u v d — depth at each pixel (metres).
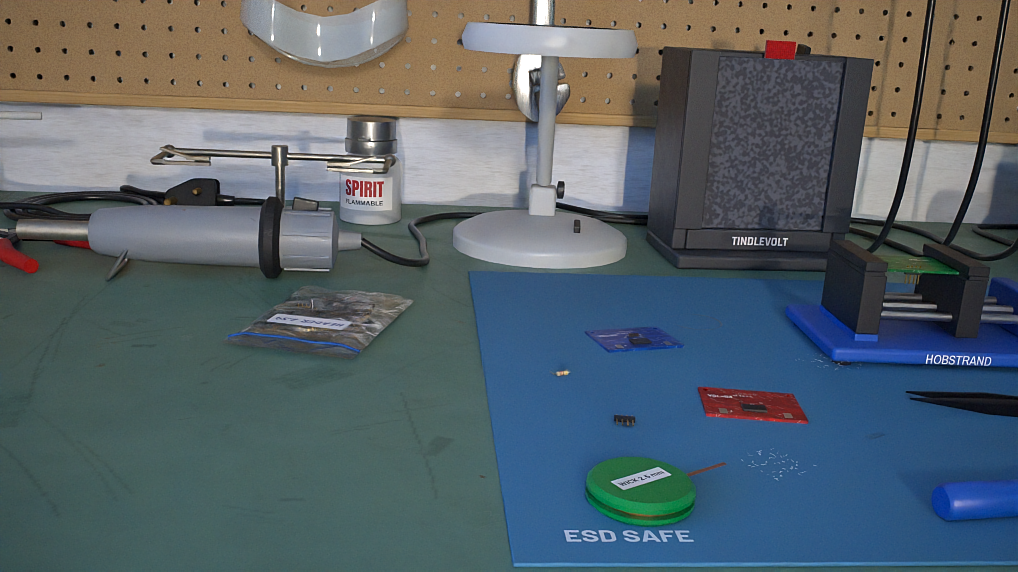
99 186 0.955
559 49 0.602
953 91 0.982
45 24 0.895
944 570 0.343
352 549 0.338
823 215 0.778
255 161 0.960
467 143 0.972
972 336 0.558
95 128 0.939
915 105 0.722
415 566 0.330
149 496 0.367
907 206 1.028
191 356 0.516
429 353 0.540
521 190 0.990
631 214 0.938
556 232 0.775
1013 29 0.968
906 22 0.958
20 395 0.453
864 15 0.953
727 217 0.773
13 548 0.327
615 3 0.931
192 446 0.411
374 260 0.737
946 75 0.976
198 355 0.518
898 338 0.564
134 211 0.648
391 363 0.521
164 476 0.383
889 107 0.981
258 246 0.650
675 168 0.764
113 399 0.455
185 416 0.440
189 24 0.905
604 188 0.996
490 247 0.749
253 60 0.933
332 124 0.956
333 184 0.973
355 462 0.404
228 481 0.382
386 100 0.939
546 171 0.823
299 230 0.656
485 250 0.752
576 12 0.930
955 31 0.964
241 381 0.485
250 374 0.495
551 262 0.739
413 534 0.350
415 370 0.513
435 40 0.942
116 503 0.360
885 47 0.963
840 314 0.579
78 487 0.371
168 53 0.911
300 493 0.375
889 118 0.984
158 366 0.499
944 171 1.021
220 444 0.414
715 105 0.746
